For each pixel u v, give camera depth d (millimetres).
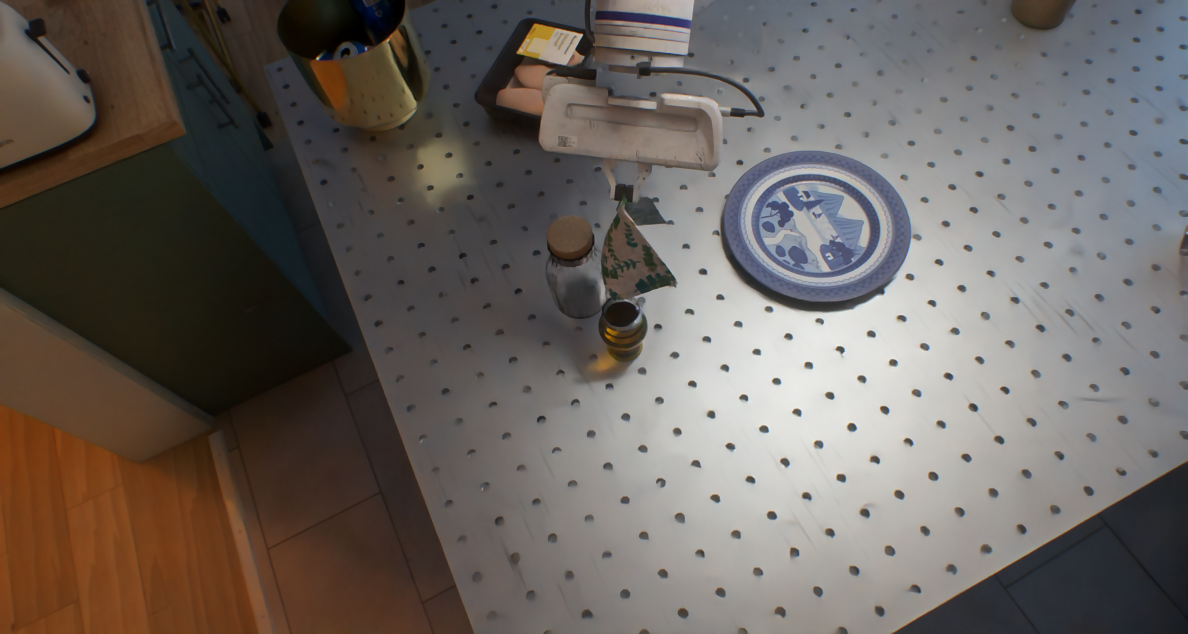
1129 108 1158
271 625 1697
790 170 1121
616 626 852
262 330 1773
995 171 1118
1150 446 908
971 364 974
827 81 1227
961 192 1104
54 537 1833
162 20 1514
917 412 948
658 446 950
